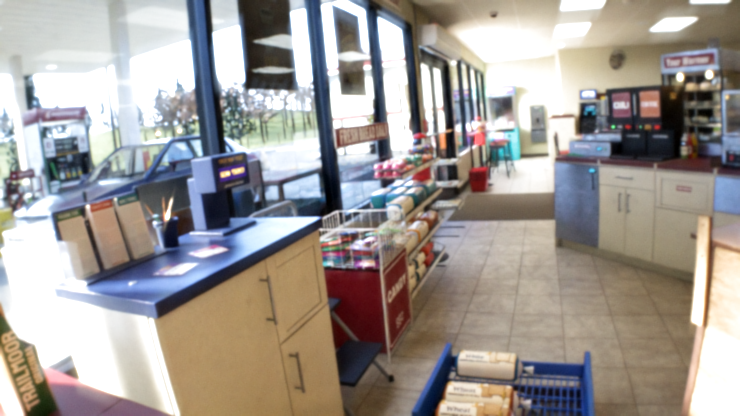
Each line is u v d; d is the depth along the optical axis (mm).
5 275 4837
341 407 1784
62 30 9306
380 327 2368
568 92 9750
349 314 2424
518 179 8209
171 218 1426
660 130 3095
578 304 2789
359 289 2366
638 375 1903
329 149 3042
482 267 3752
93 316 1011
